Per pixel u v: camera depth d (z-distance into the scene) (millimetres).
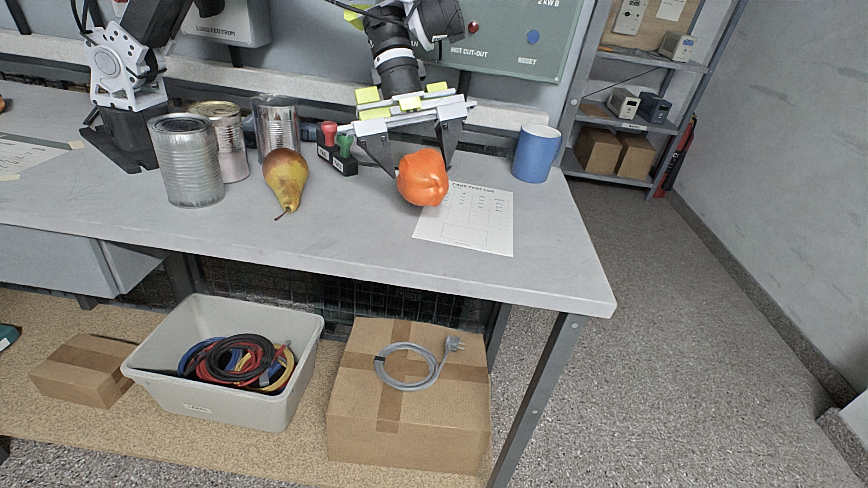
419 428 862
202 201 572
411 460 940
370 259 528
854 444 1326
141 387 1051
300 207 611
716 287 2100
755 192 2139
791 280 1842
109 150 663
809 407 1519
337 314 1429
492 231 622
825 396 1574
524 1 646
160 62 646
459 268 536
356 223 594
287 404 930
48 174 599
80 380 952
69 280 603
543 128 797
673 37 2440
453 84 814
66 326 1176
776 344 1790
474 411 894
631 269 2138
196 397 913
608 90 2958
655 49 2671
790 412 1488
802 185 1861
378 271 521
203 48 819
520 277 537
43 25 822
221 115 584
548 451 1247
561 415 1358
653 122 2625
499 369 1485
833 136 1745
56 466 1044
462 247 578
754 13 2356
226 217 565
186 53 828
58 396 988
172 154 524
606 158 2762
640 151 2722
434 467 954
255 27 725
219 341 1050
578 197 2793
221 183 593
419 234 589
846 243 1619
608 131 2944
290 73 820
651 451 1290
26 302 1229
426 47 547
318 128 801
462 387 941
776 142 2051
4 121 726
